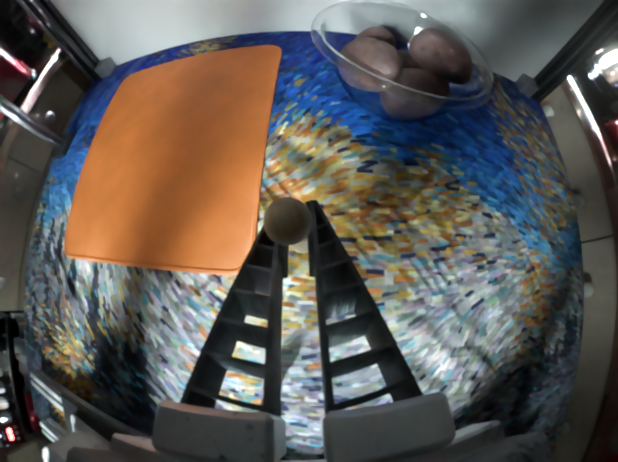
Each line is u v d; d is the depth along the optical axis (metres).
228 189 0.259
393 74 0.191
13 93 0.233
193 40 0.328
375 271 0.241
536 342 0.216
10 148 0.270
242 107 0.284
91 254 0.244
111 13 0.201
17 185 0.331
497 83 0.311
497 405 0.201
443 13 0.235
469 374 0.214
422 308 0.233
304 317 0.233
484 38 0.252
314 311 0.234
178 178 0.263
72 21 0.170
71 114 0.484
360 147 0.271
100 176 0.269
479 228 0.250
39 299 0.229
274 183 0.262
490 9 0.190
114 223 0.253
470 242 0.247
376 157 0.268
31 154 0.363
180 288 0.238
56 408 0.187
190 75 0.305
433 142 0.274
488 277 0.238
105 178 0.268
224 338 0.056
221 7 0.262
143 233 0.249
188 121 0.282
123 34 0.261
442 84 0.212
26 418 0.233
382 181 0.262
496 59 0.286
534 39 0.198
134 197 0.260
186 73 0.306
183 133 0.278
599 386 0.173
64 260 0.244
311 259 0.073
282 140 0.273
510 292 0.233
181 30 0.296
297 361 0.223
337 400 0.214
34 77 0.277
